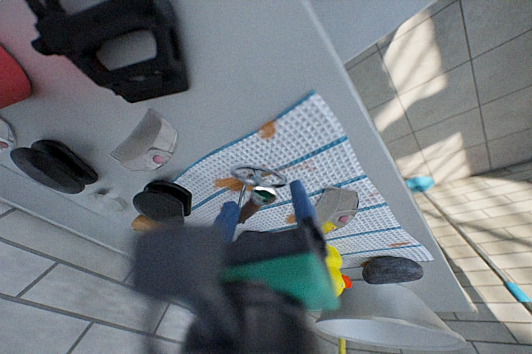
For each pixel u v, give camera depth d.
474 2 0.618
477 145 0.935
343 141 0.176
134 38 0.147
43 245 0.306
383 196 0.218
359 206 0.232
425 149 0.993
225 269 0.097
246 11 0.125
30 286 0.277
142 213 0.267
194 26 0.135
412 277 0.276
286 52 0.137
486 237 0.821
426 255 0.282
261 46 0.137
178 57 0.143
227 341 0.058
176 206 0.245
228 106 0.173
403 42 0.715
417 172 1.097
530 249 0.720
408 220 0.239
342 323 0.447
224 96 0.167
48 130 0.232
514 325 0.616
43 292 0.284
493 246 0.787
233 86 0.160
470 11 0.633
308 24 0.124
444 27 0.669
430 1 0.149
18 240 0.290
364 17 0.161
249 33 0.133
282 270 0.082
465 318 0.686
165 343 0.364
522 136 0.873
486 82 0.758
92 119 0.209
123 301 0.347
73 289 0.308
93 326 0.305
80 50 0.140
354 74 0.812
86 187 0.310
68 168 0.261
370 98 0.867
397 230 0.252
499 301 0.670
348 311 0.331
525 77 0.728
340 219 0.249
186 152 0.220
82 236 0.341
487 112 0.829
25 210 0.301
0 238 0.278
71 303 0.299
